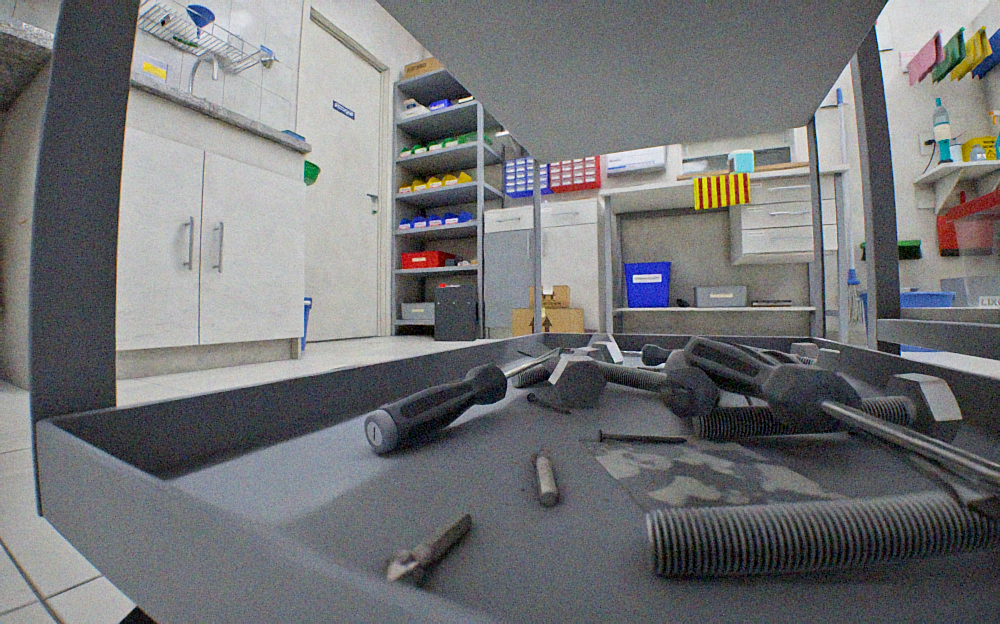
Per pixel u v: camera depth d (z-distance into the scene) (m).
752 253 1.963
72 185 0.146
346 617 0.059
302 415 0.244
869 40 0.506
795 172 1.751
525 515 0.145
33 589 0.240
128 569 0.094
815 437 0.221
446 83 2.961
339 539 0.128
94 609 0.231
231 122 1.318
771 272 2.243
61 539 0.305
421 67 2.956
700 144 5.778
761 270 2.266
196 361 1.263
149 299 1.093
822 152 2.134
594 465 0.192
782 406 0.159
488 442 0.227
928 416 0.184
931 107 1.897
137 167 1.061
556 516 0.144
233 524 0.073
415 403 0.220
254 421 0.215
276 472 0.181
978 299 1.528
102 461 0.101
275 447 0.215
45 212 0.138
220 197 1.286
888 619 0.084
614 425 0.258
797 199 1.780
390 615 0.055
